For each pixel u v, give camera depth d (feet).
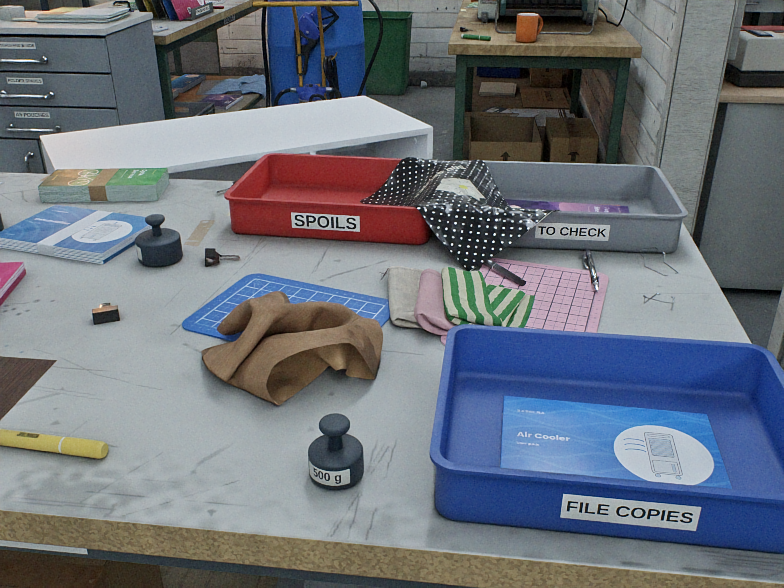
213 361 2.842
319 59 13.031
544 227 3.853
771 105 8.480
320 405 2.728
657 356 2.720
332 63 13.116
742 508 2.038
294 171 4.701
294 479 2.383
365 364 2.921
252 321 2.816
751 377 2.687
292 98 13.412
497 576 2.136
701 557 2.093
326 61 12.705
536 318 3.262
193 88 16.663
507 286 3.531
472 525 2.204
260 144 6.487
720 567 2.061
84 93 9.964
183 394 2.794
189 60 21.094
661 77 8.822
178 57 17.642
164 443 2.544
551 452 2.459
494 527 2.197
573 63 9.402
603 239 3.847
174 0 12.255
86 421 2.653
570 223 3.829
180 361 2.993
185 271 3.712
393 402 2.742
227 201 4.563
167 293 3.507
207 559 2.256
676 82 8.158
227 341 3.125
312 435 2.577
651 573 2.057
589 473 2.369
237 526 2.206
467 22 10.933
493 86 16.299
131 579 4.074
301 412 2.692
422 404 2.730
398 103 18.367
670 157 8.526
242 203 4.012
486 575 2.139
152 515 2.248
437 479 2.186
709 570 2.052
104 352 3.055
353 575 2.360
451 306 3.160
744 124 8.609
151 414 2.687
